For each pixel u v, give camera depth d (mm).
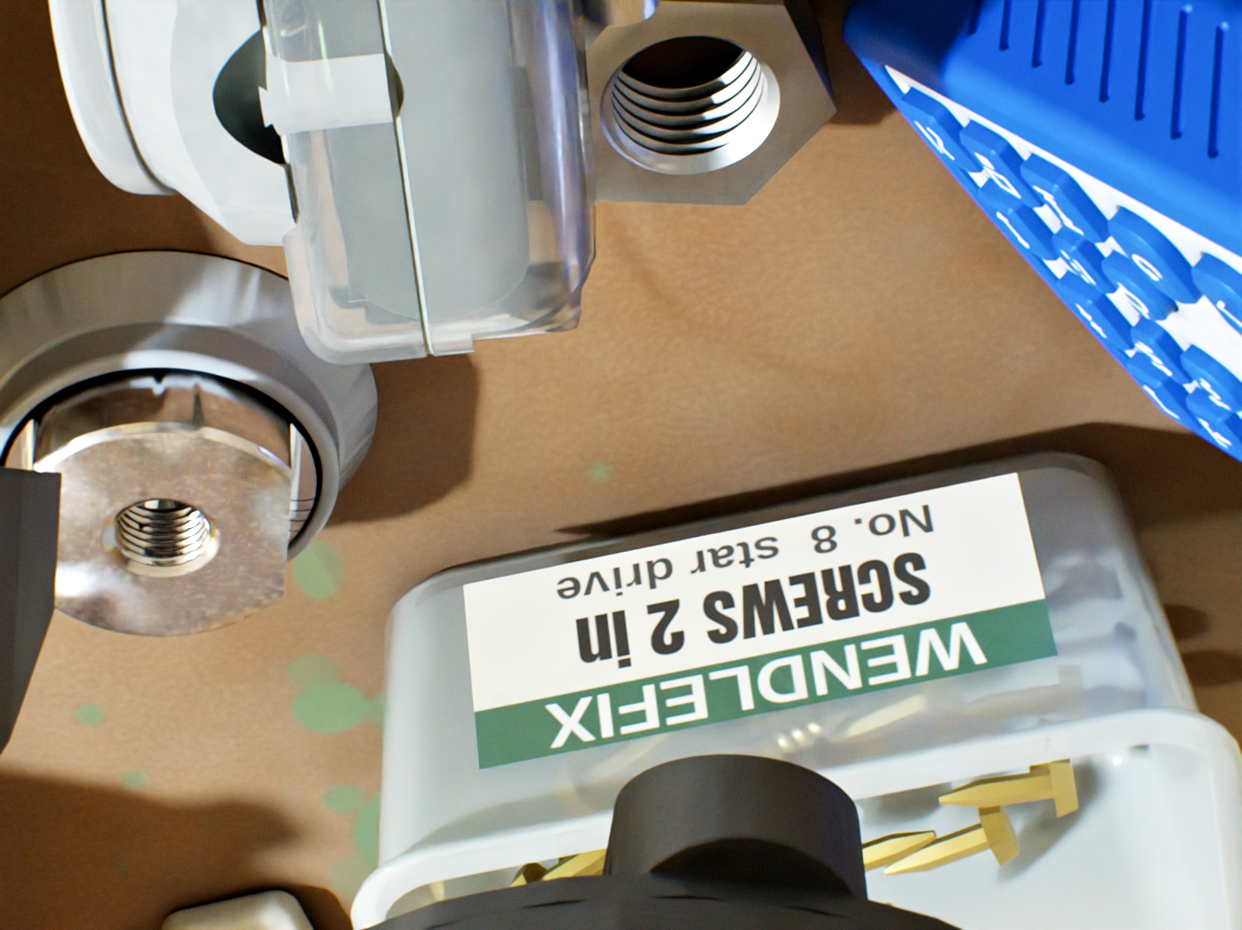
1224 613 483
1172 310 375
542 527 458
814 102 385
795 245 424
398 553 459
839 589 435
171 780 491
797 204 419
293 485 428
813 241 424
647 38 377
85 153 403
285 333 420
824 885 124
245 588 428
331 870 510
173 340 412
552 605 443
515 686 436
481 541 459
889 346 438
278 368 418
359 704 481
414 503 452
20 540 210
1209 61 337
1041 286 433
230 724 483
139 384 411
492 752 430
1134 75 343
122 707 478
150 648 469
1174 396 412
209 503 416
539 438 445
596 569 446
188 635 468
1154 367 412
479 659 440
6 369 418
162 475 412
